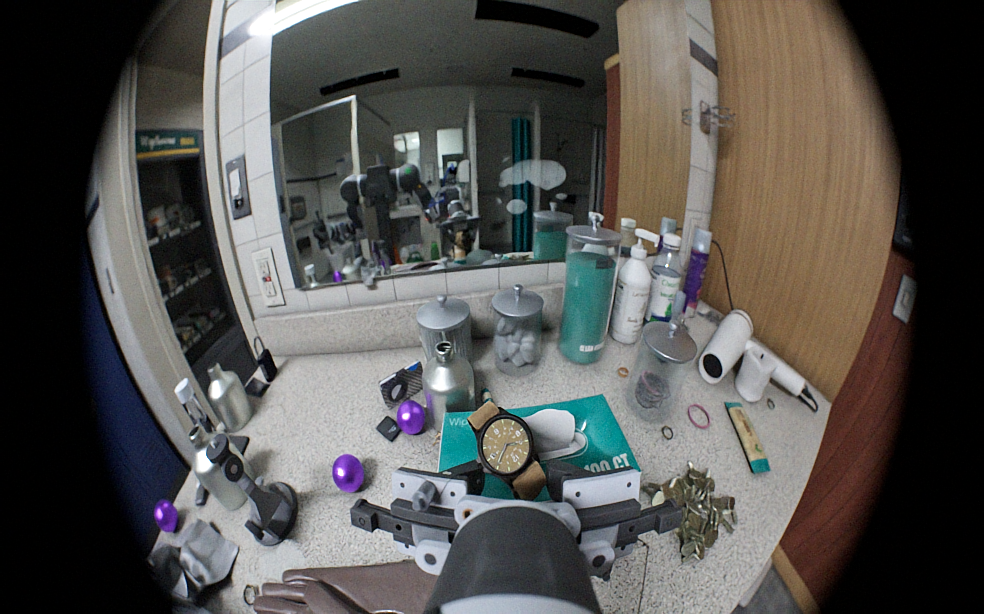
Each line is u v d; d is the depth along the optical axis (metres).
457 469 0.142
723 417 0.257
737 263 0.462
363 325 0.436
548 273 0.499
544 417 0.224
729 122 0.394
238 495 0.136
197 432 0.111
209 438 0.127
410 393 0.358
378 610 0.104
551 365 0.423
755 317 0.407
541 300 0.395
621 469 0.099
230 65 0.178
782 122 0.232
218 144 0.229
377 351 0.460
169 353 0.394
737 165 0.407
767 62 0.207
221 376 0.216
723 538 0.122
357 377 0.390
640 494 0.206
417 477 0.101
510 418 0.162
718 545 0.119
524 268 0.484
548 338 0.496
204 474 0.100
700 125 0.428
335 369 0.402
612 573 0.141
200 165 0.624
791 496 0.102
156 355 0.313
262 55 0.205
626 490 0.090
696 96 0.399
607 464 0.205
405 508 0.090
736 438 0.218
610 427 0.244
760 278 0.386
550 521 0.065
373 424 0.307
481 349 0.471
